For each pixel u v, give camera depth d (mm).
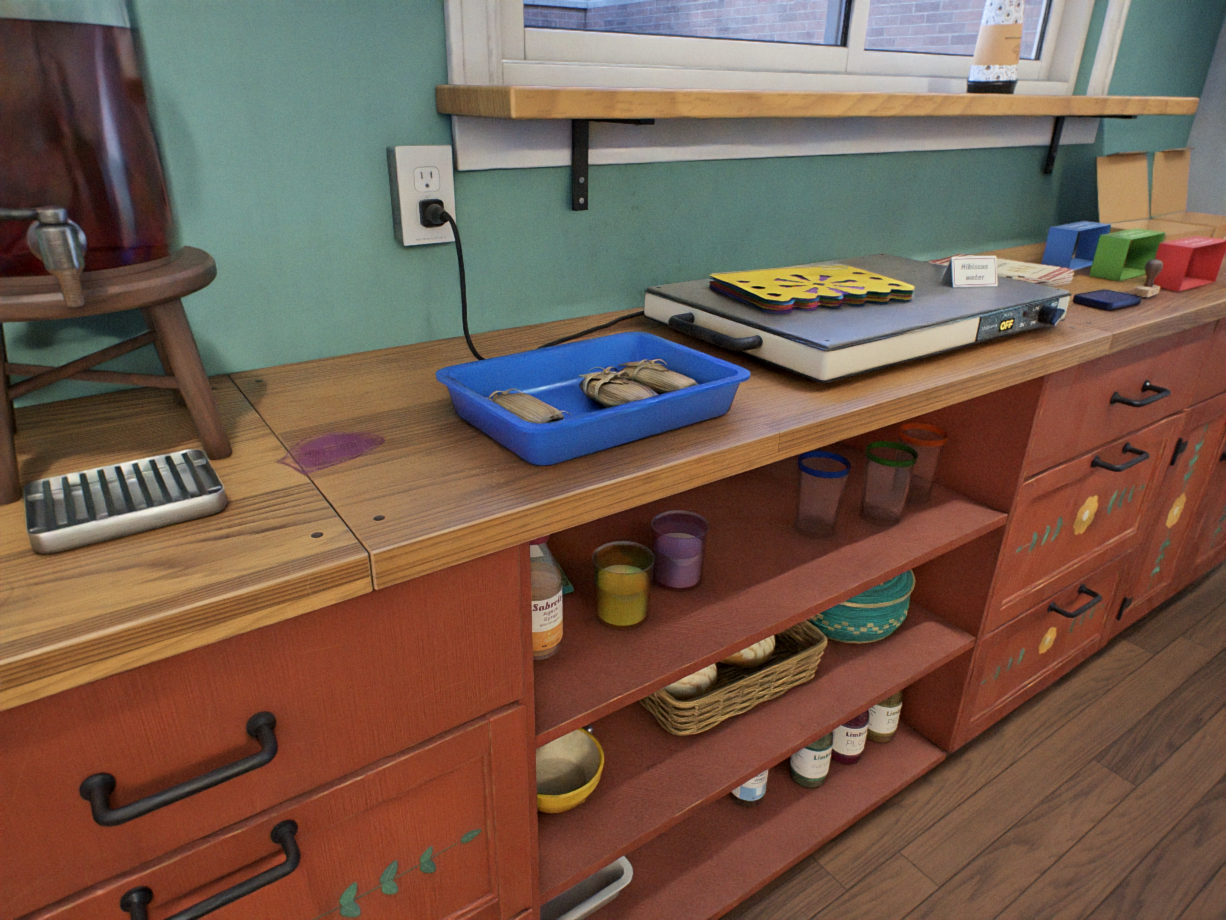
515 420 720
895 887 1334
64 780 551
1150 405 1432
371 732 688
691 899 1200
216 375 961
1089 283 1513
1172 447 1574
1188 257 1432
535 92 861
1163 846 1416
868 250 1578
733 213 1345
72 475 673
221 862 648
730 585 1071
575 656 932
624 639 962
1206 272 1544
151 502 629
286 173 933
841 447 1492
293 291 984
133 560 589
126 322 894
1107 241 1529
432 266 1075
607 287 1251
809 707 1205
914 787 1527
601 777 1076
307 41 897
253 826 654
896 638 1361
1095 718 1705
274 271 964
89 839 576
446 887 828
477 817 817
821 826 1323
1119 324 1244
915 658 1313
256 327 975
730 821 1329
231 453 755
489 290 1136
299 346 1012
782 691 1227
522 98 856
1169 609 2072
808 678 1255
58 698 529
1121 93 1902
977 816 1468
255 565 585
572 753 1075
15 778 531
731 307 1067
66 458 745
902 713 1544
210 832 632
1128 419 1397
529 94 858
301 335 1009
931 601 1427
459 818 802
